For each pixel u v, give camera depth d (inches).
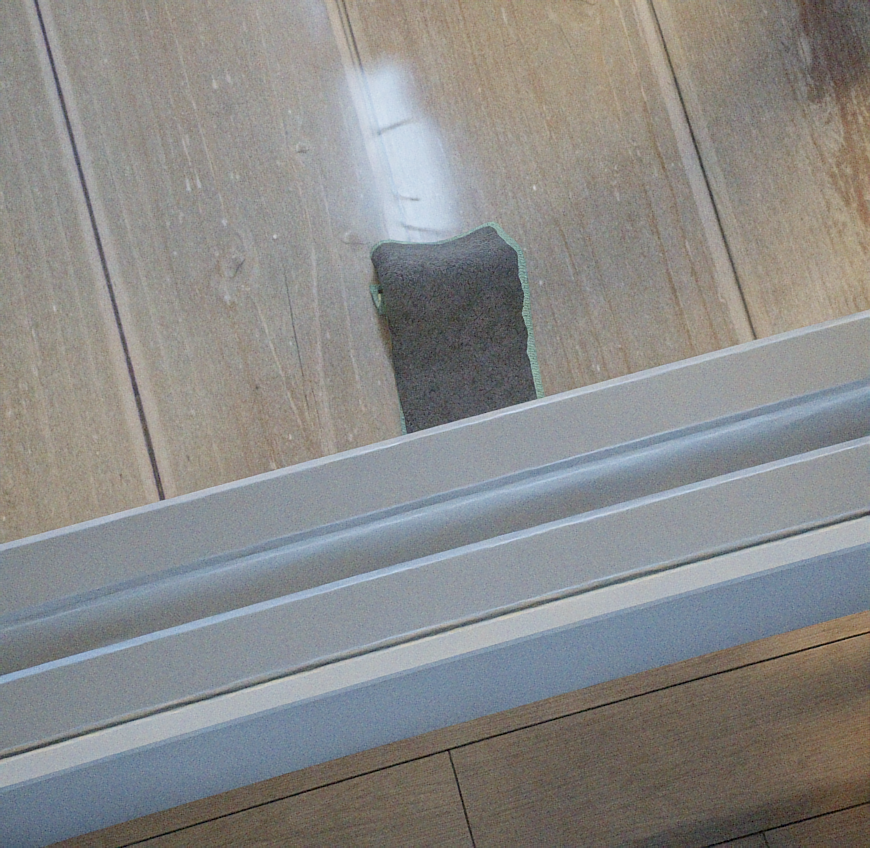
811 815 63.29
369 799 63.10
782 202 38.52
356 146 38.64
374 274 38.00
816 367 12.86
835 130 38.90
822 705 64.14
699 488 12.64
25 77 38.83
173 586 12.77
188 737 12.23
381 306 36.88
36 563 12.44
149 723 12.21
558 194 38.48
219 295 37.83
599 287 38.03
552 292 37.98
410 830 62.89
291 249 38.09
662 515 12.59
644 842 62.96
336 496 12.58
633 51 39.24
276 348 37.59
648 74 39.13
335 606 12.41
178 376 37.42
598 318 37.87
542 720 63.82
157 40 39.08
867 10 39.53
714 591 12.90
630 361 37.67
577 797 63.25
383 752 63.47
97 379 37.37
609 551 12.53
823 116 38.97
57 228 38.09
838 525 12.62
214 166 38.47
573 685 31.08
